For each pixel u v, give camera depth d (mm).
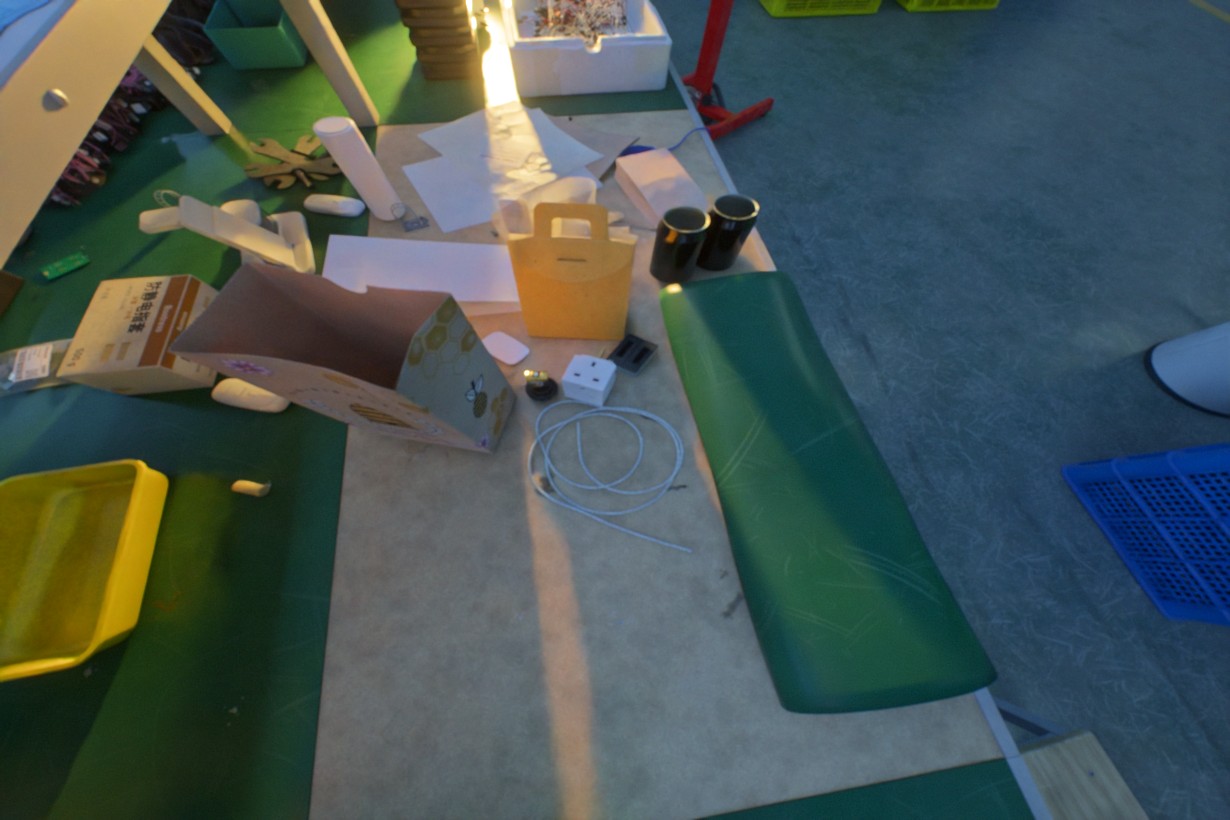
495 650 393
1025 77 2293
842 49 2391
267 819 335
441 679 382
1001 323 1493
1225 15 2715
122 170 693
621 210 679
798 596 364
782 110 2089
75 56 250
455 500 457
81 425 485
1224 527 927
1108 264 1642
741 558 395
